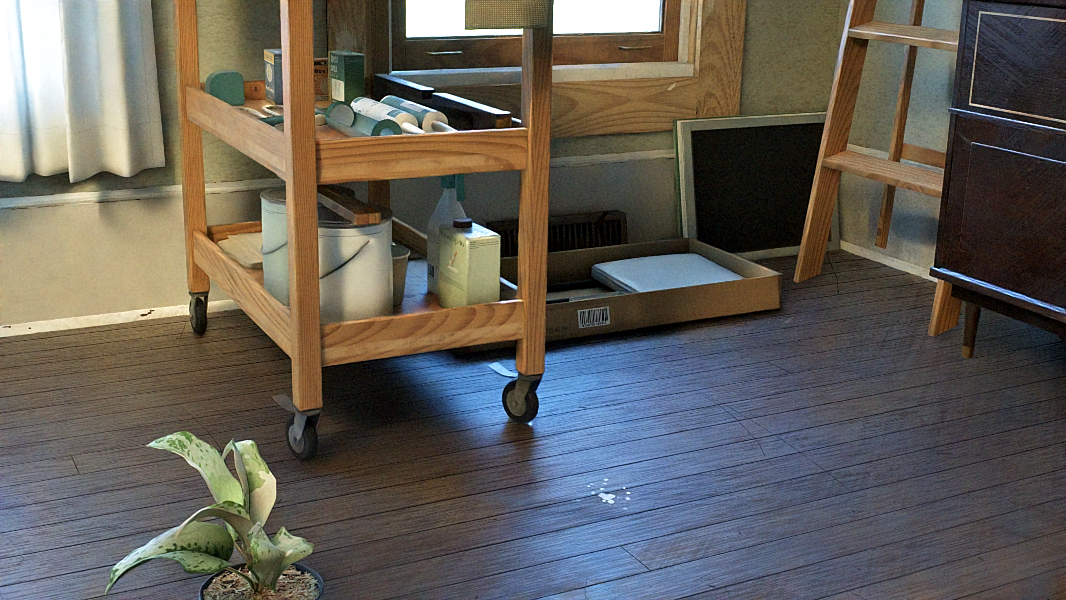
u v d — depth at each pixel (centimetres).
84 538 187.7
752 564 184.9
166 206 285.1
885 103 347.2
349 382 252.7
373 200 286.3
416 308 232.6
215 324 285.9
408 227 274.9
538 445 224.8
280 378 253.9
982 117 256.8
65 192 276.3
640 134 339.7
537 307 225.4
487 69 318.1
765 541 191.9
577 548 188.5
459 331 220.5
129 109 265.6
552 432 230.6
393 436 227.2
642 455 221.6
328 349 210.1
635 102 334.1
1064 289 244.1
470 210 320.2
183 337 276.7
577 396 248.1
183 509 197.6
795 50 355.8
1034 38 243.6
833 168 318.2
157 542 148.0
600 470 215.3
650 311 288.0
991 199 257.3
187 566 146.2
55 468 210.8
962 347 275.8
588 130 329.9
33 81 261.4
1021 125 248.3
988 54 254.1
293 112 196.1
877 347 280.7
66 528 190.6
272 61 258.6
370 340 213.2
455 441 225.7
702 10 336.2
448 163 211.3
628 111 333.9
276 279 229.9
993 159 255.7
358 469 213.4
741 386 255.4
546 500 203.8
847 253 359.8
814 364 269.0
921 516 201.0
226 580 159.5
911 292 323.2
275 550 148.7
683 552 188.0
